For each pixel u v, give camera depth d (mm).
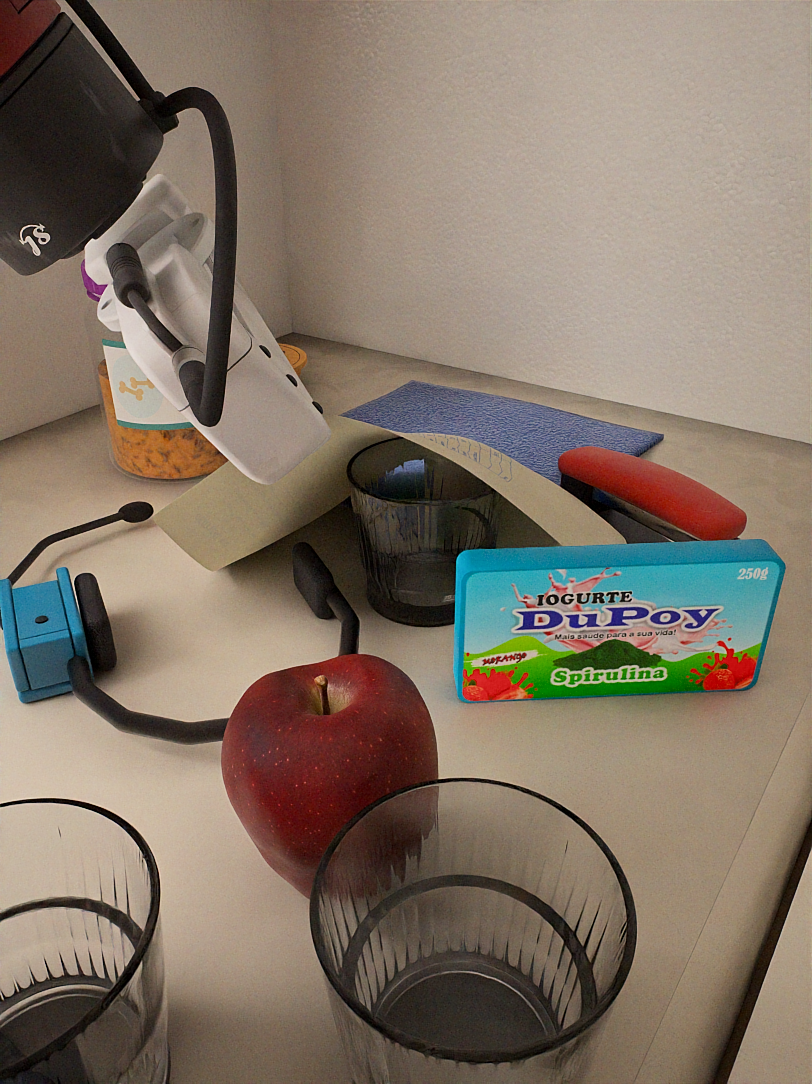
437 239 814
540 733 409
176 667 453
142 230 388
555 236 747
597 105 682
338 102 814
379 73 777
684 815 365
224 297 251
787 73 601
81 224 313
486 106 734
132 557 549
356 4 762
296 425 318
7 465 669
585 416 734
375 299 885
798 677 443
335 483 514
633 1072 275
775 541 561
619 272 728
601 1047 282
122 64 342
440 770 388
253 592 514
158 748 402
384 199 829
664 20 631
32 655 416
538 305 783
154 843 354
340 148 833
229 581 524
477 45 716
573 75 683
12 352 700
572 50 675
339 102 813
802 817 376
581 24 664
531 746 401
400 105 779
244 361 301
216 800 374
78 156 302
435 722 416
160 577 529
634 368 756
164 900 331
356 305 902
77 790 379
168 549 558
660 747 400
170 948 313
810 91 598
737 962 314
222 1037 285
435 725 414
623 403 773
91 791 379
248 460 319
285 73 834
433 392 786
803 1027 287
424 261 833
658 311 723
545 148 720
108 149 308
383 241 850
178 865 345
